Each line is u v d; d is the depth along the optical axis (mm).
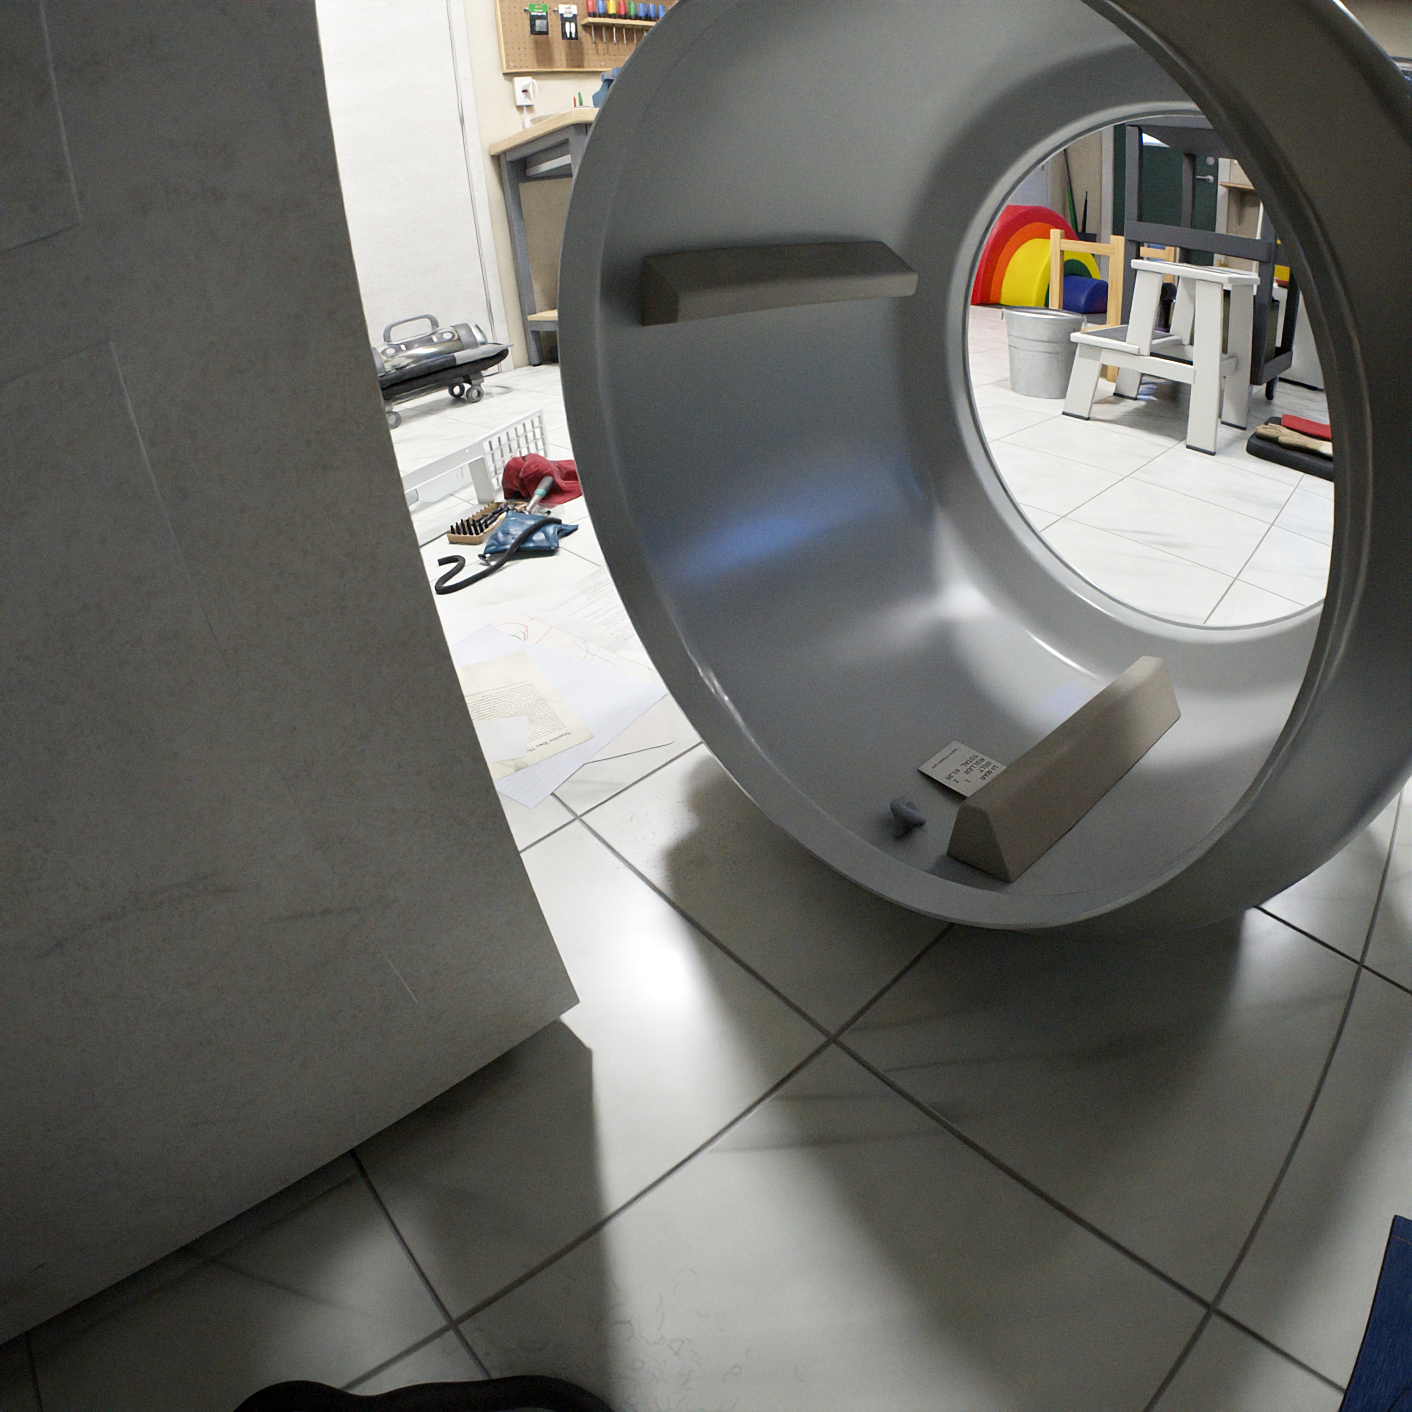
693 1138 409
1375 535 187
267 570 242
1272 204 144
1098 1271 302
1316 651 190
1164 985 452
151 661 219
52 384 161
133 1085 256
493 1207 370
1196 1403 224
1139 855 477
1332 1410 194
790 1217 361
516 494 1398
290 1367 269
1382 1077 345
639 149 478
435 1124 417
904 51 452
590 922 559
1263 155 151
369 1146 400
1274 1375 222
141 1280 294
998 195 657
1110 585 930
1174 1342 256
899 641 775
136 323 174
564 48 2144
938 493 865
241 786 261
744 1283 329
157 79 140
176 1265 308
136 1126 261
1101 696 621
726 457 732
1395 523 181
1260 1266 276
